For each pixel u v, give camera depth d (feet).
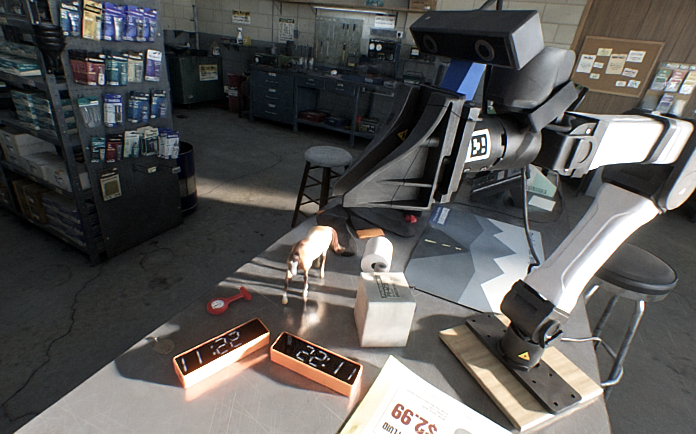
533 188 4.607
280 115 18.203
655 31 12.360
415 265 2.850
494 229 3.555
